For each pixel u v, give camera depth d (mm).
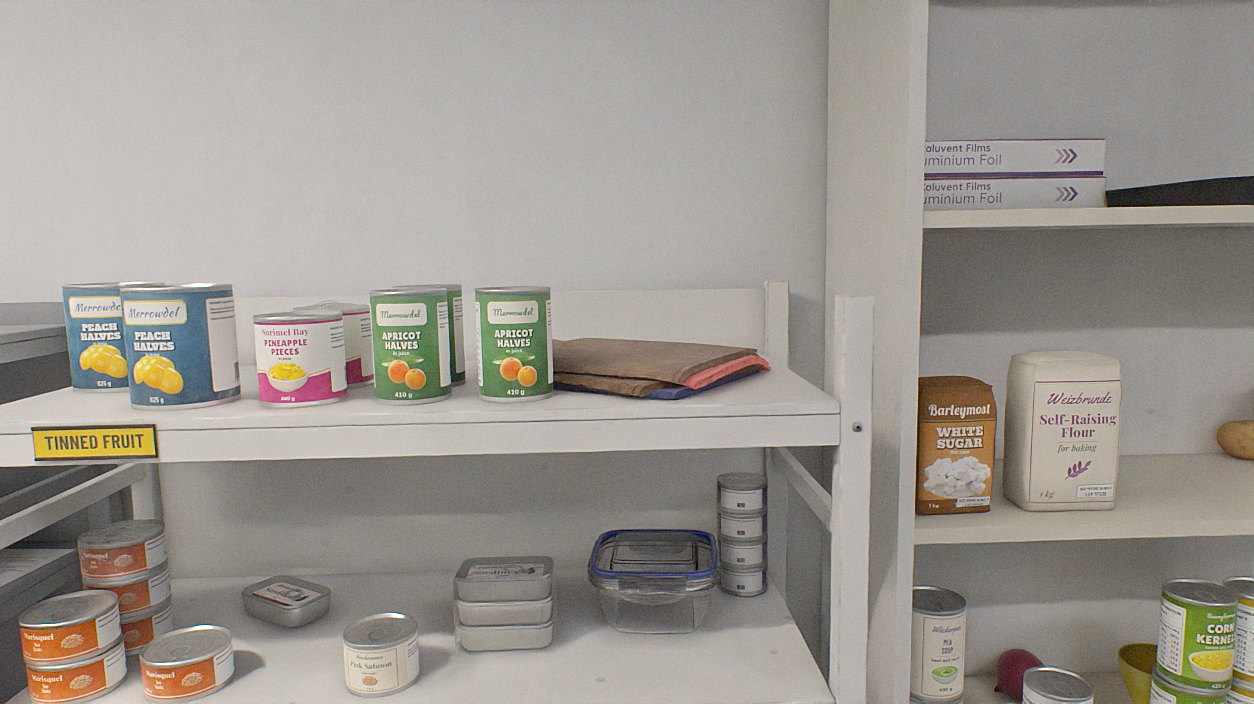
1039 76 1097
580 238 1131
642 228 1133
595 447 763
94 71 1082
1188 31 1096
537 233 1129
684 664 878
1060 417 907
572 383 841
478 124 1107
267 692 837
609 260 1137
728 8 1099
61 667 811
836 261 1084
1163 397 1160
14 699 833
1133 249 1132
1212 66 1103
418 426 755
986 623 1195
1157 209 845
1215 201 886
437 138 1108
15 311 1087
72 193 1101
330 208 1115
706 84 1111
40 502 984
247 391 884
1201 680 948
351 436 754
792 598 1210
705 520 1156
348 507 1136
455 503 1141
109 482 1023
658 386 799
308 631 971
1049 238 1126
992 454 914
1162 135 1113
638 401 785
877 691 956
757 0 1099
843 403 764
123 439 744
